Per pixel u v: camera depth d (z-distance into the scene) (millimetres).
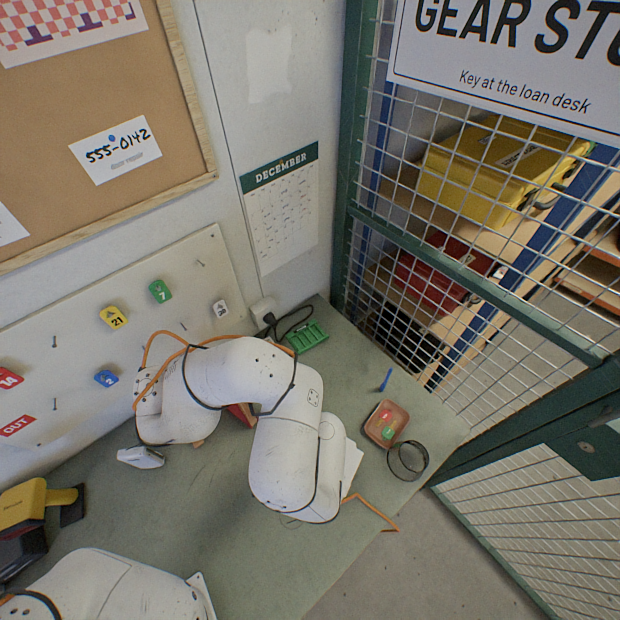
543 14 347
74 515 726
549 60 362
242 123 547
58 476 788
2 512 588
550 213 534
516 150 703
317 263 984
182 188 535
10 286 477
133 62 396
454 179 706
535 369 1789
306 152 673
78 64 366
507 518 1383
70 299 537
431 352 1194
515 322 1986
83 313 569
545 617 1191
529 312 570
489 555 1312
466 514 1402
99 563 325
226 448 800
